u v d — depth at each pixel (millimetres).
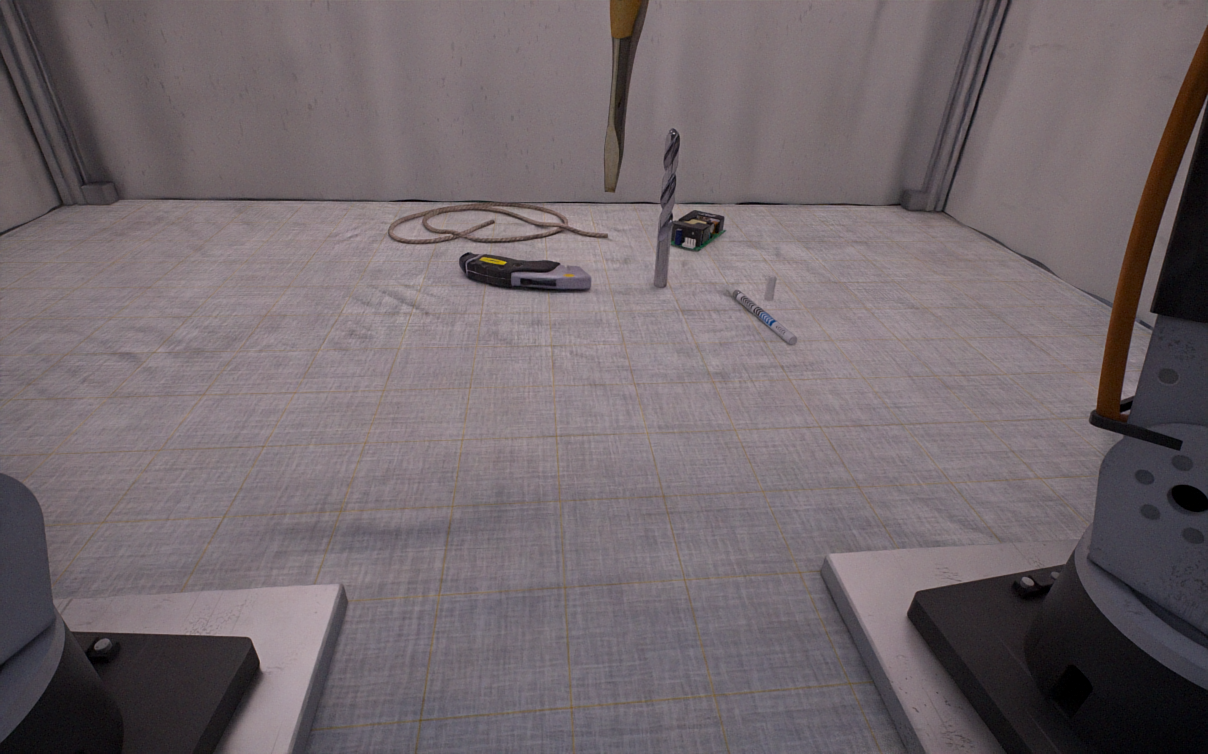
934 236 944
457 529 405
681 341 631
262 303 664
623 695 315
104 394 514
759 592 372
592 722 303
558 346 612
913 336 662
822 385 572
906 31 938
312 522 405
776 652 339
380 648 331
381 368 565
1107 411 243
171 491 423
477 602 358
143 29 829
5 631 205
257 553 381
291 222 878
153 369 548
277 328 619
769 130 998
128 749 253
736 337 644
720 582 377
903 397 560
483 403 525
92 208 893
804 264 824
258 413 501
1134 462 242
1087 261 780
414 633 340
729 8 898
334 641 328
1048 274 831
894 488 456
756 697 317
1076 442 514
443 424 498
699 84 945
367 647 331
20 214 826
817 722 307
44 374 534
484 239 838
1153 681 243
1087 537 282
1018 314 720
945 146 998
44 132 851
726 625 352
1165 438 231
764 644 343
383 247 813
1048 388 584
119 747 251
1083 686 294
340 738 292
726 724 305
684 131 973
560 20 882
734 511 429
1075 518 437
